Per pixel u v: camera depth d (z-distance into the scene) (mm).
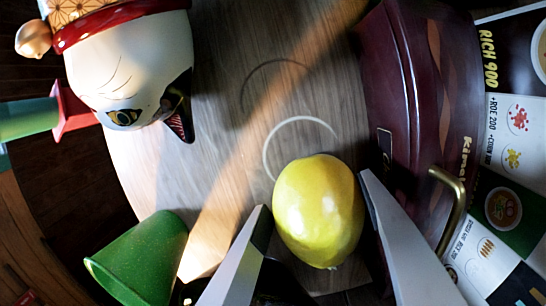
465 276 79
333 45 111
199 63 118
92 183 804
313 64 117
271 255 173
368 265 157
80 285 376
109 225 871
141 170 148
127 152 143
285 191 97
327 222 81
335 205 83
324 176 90
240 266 72
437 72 54
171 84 75
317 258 83
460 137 63
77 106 261
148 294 70
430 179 71
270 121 131
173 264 114
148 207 163
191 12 103
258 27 109
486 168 75
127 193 160
